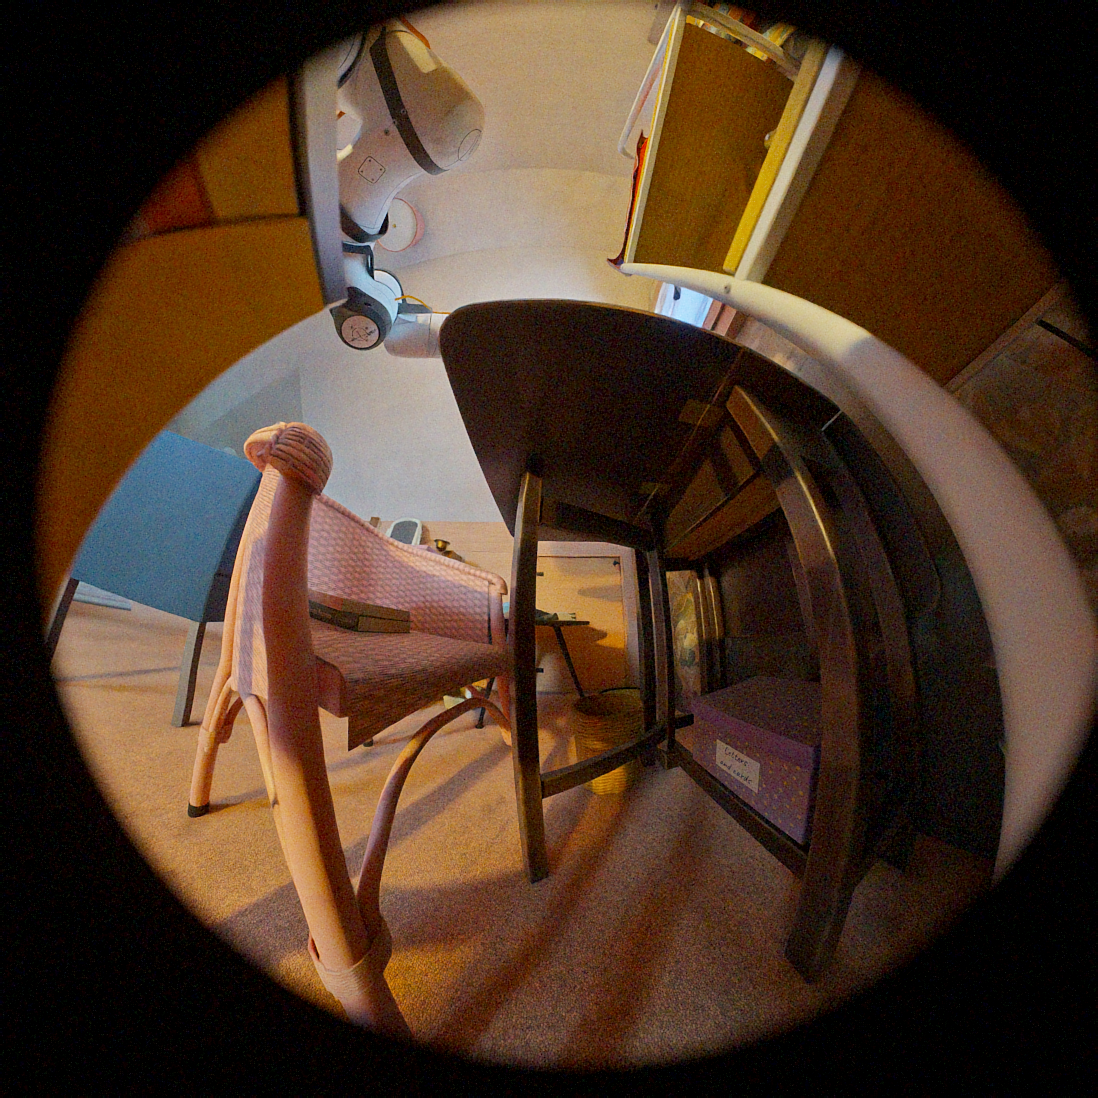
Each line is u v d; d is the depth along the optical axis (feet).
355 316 0.474
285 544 0.231
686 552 2.049
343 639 0.454
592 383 0.784
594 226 1.996
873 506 0.544
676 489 1.457
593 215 1.775
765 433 0.598
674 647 2.842
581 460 1.238
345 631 0.543
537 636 4.177
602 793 0.941
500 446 1.093
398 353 0.936
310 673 0.209
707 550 1.851
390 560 1.693
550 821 0.667
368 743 0.912
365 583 1.358
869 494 0.563
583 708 1.607
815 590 0.412
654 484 1.459
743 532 1.450
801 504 0.479
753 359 0.580
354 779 0.511
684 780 0.954
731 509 1.242
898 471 0.425
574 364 0.701
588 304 0.486
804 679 0.863
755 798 0.355
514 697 0.728
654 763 1.246
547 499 1.231
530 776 0.572
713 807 0.610
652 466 1.289
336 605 0.581
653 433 1.041
